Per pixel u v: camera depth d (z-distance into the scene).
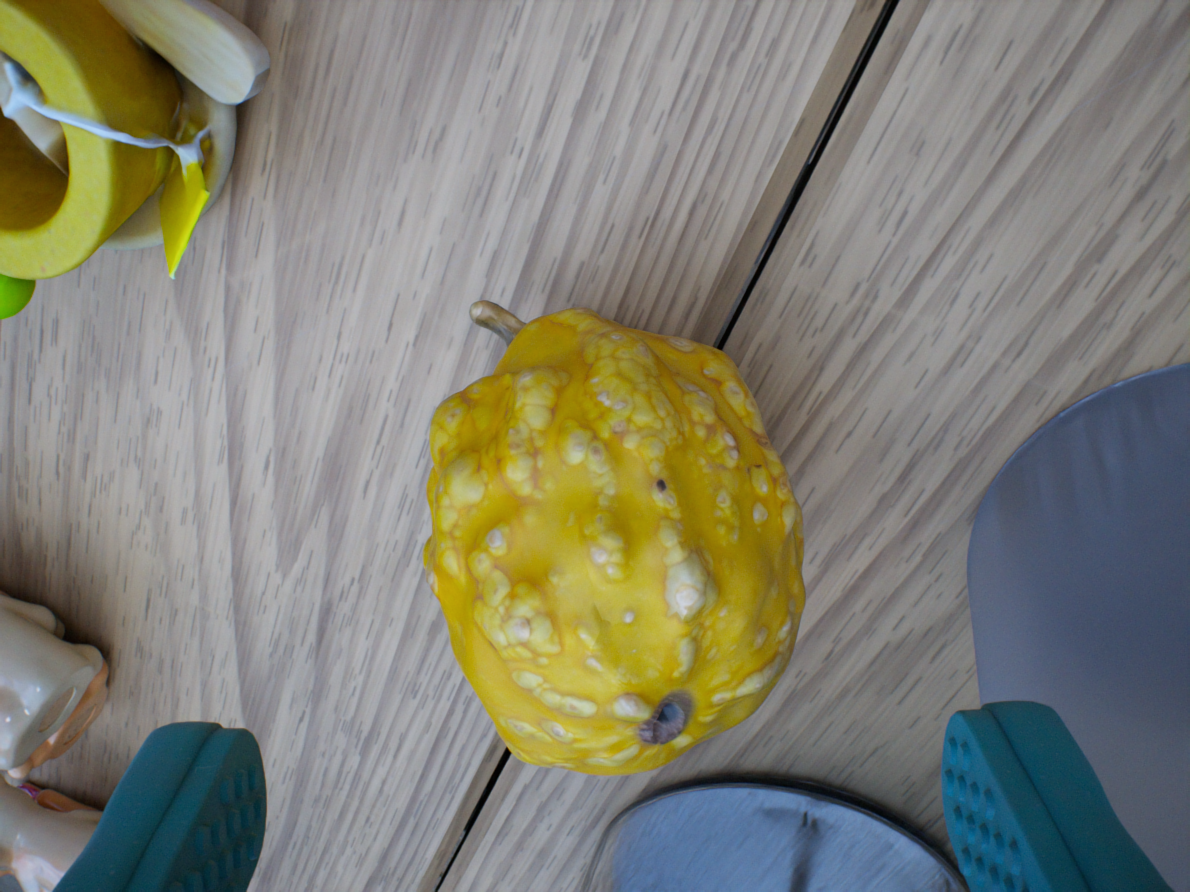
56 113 0.183
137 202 0.206
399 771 0.307
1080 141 0.173
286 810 0.335
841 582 0.231
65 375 0.268
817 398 0.211
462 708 0.285
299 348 0.242
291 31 0.204
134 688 0.326
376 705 0.295
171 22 0.192
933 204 0.186
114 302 0.251
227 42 0.191
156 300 0.247
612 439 0.168
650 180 0.199
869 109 0.182
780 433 0.217
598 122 0.196
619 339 0.179
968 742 0.119
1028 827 0.102
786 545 0.185
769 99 0.185
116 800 0.112
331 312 0.234
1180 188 0.172
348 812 0.325
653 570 0.164
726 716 0.184
